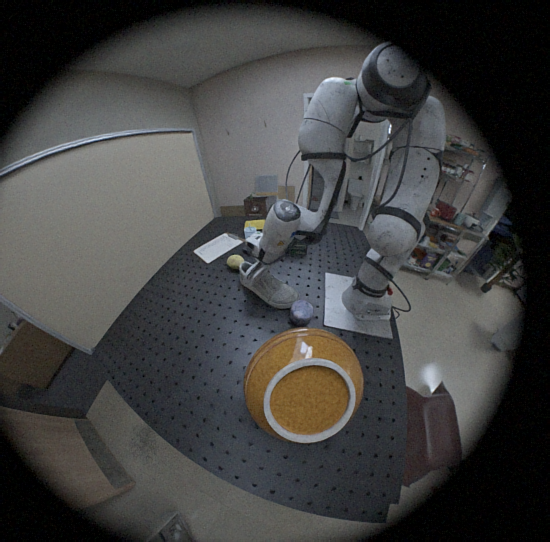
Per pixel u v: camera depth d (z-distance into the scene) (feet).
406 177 0.557
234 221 3.966
